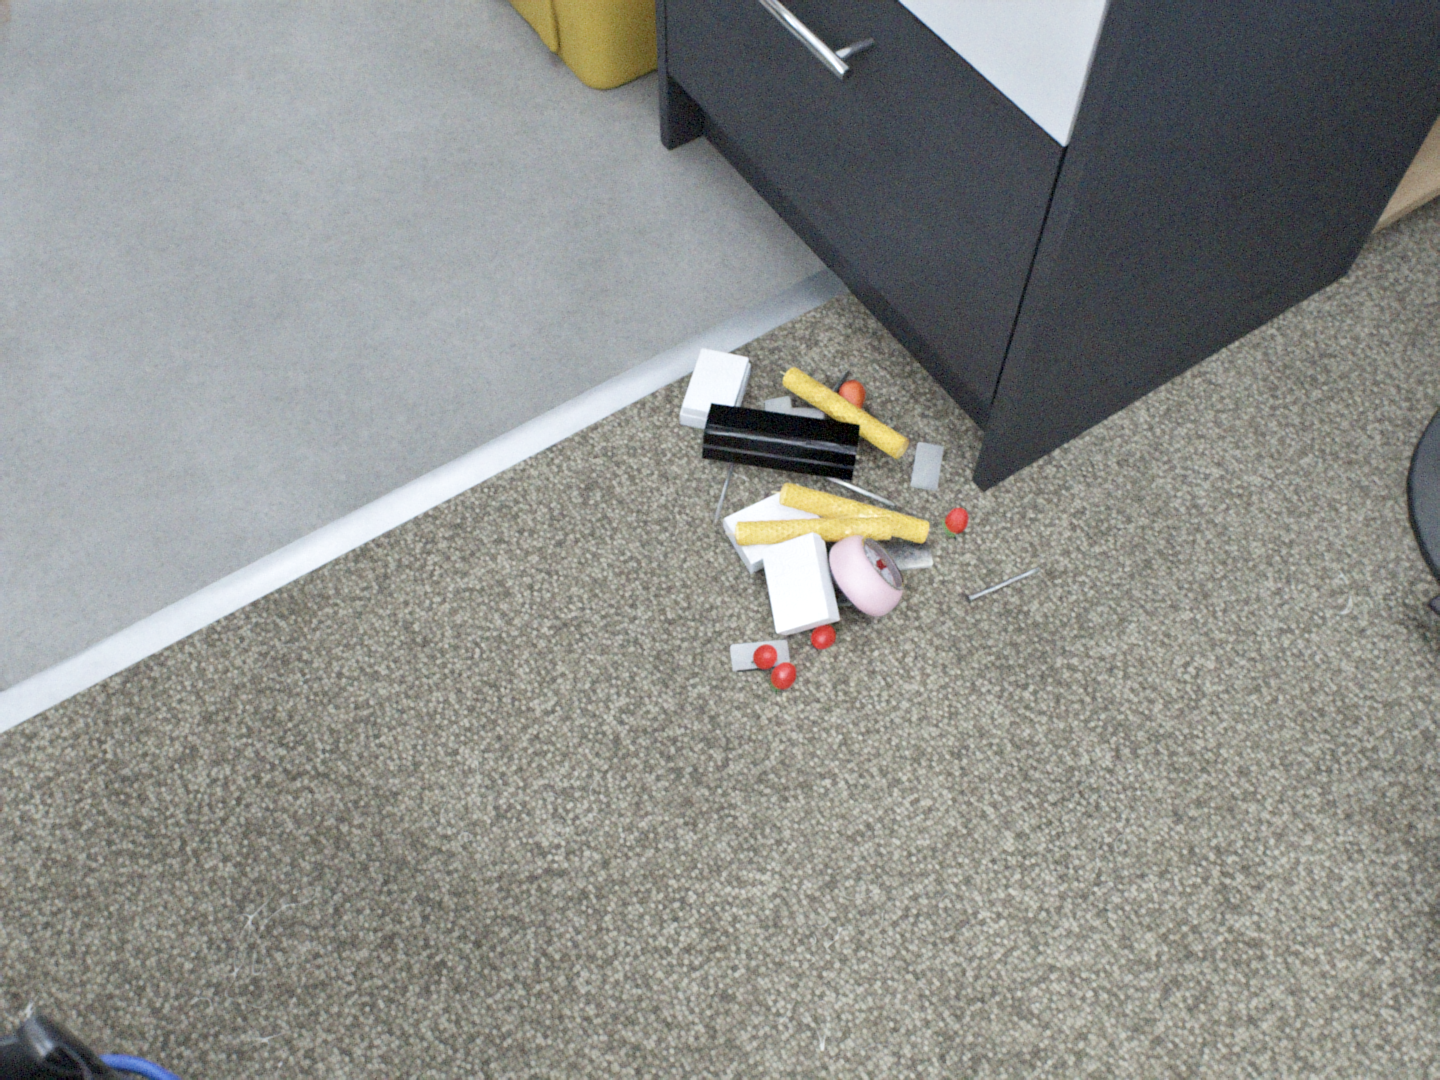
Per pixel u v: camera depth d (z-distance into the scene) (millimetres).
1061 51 897
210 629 1196
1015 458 1261
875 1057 1020
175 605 1207
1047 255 1017
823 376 1347
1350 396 1343
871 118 1128
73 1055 680
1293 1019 1038
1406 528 1265
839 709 1164
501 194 1468
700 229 1446
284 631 1196
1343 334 1383
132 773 1127
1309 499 1280
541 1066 1014
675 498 1272
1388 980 1054
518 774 1131
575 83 1559
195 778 1126
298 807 1114
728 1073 1013
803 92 1200
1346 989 1050
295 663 1180
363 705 1161
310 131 1514
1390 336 1383
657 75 1567
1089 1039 1028
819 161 1235
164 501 1263
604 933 1065
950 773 1136
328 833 1103
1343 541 1257
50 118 1519
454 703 1163
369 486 1275
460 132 1516
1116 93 888
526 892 1080
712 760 1139
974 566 1238
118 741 1141
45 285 1395
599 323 1378
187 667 1177
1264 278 1291
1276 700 1174
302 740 1144
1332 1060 1023
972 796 1126
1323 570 1241
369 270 1411
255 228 1439
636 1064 1015
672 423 1316
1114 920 1075
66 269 1406
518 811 1114
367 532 1247
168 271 1407
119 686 1167
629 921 1070
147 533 1245
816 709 1164
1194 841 1109
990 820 1115
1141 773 1138
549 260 1421
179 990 1038
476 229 1442
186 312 1379
